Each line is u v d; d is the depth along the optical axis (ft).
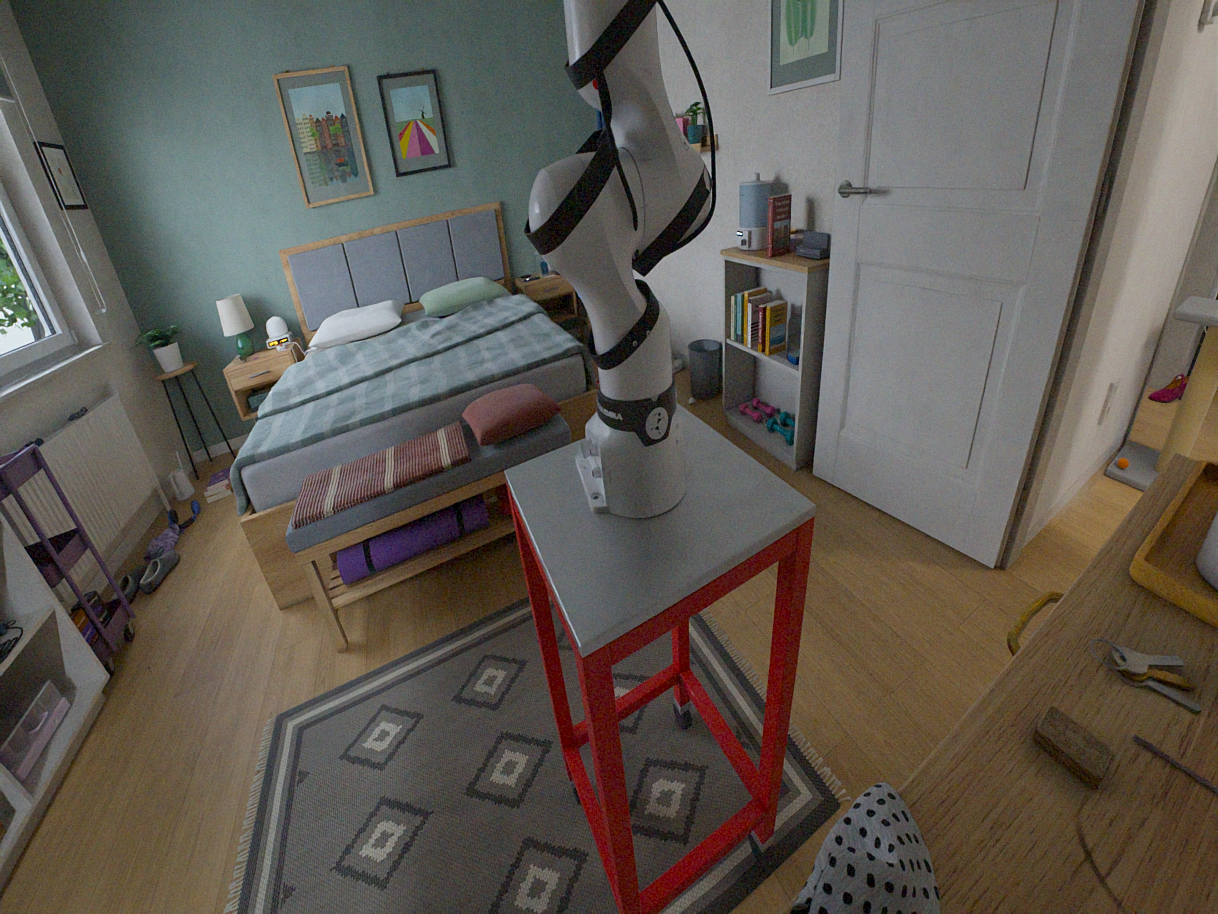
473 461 5.434
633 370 1.919
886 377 5.645
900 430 5.667
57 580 4.694
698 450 2.550
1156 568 1.174
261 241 9.764
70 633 4.622
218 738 4.480
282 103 9.143
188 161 8.708
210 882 3.407
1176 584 1.126
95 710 4.786
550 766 4.022
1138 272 4.605
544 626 2.967
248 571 6.751
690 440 2.647
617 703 3.678
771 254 6.680
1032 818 0.836
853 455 6.348
